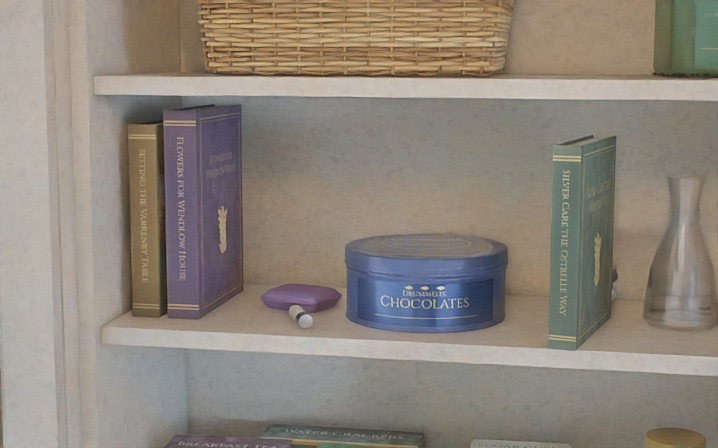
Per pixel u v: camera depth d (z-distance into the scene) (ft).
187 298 4.101
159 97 4.462
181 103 4.692
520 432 4.614
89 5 3.844
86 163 3.887
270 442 4.444
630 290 4.458
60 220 3.826
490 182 4.504
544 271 4.510
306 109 4.603
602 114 4.390
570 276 3.657
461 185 4.527
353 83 3.720
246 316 4.157
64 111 3.825
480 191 4.516
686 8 3.757
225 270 4.370
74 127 3.878
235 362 4.802
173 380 4.699
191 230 4.064
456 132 4.503
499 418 4.622
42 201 3.757
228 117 4.350
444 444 4.680
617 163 4.403
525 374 4.579
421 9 3.731
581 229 3.660
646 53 4.330
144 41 4.303
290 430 4.683
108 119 4.016
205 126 4.107
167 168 4.050
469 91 3.654
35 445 3.879
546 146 4.445
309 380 4.752
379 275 3.932
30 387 3.854
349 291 4.088
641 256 4.433
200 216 4.085
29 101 3.719
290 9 3.807
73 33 3.834
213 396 4.841
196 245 4.068
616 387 4.518
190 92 3.827
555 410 4.575
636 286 4.451
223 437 4.500
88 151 3.880
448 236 4.360
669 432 4.139
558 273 3.671
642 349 3.710
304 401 4.768
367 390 4.710
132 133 4.059
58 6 3.761
